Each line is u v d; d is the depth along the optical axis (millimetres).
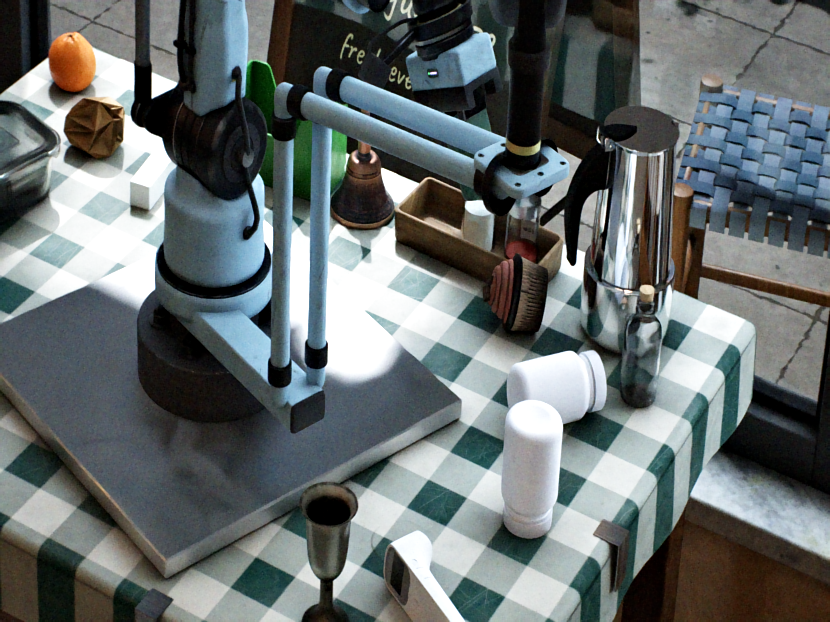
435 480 2226
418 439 2267
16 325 2338
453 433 2283
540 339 2413
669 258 2381
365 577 2113
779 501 2669
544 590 2115
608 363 2388
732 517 2647
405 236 2522
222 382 2220
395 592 2091
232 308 2211
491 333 2416
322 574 2017
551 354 2394
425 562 2081
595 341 2402
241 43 2139
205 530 2117
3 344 2313
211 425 2235
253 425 2239
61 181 2584
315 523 1985
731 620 2788
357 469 2219
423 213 2571
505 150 1820
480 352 2389
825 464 2670
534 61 1771
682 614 2824
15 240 2490
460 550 2150
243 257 2208
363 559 2132
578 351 2401
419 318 2428
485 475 2236
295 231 2538
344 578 2110
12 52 3118
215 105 2151
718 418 2401
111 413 2239
